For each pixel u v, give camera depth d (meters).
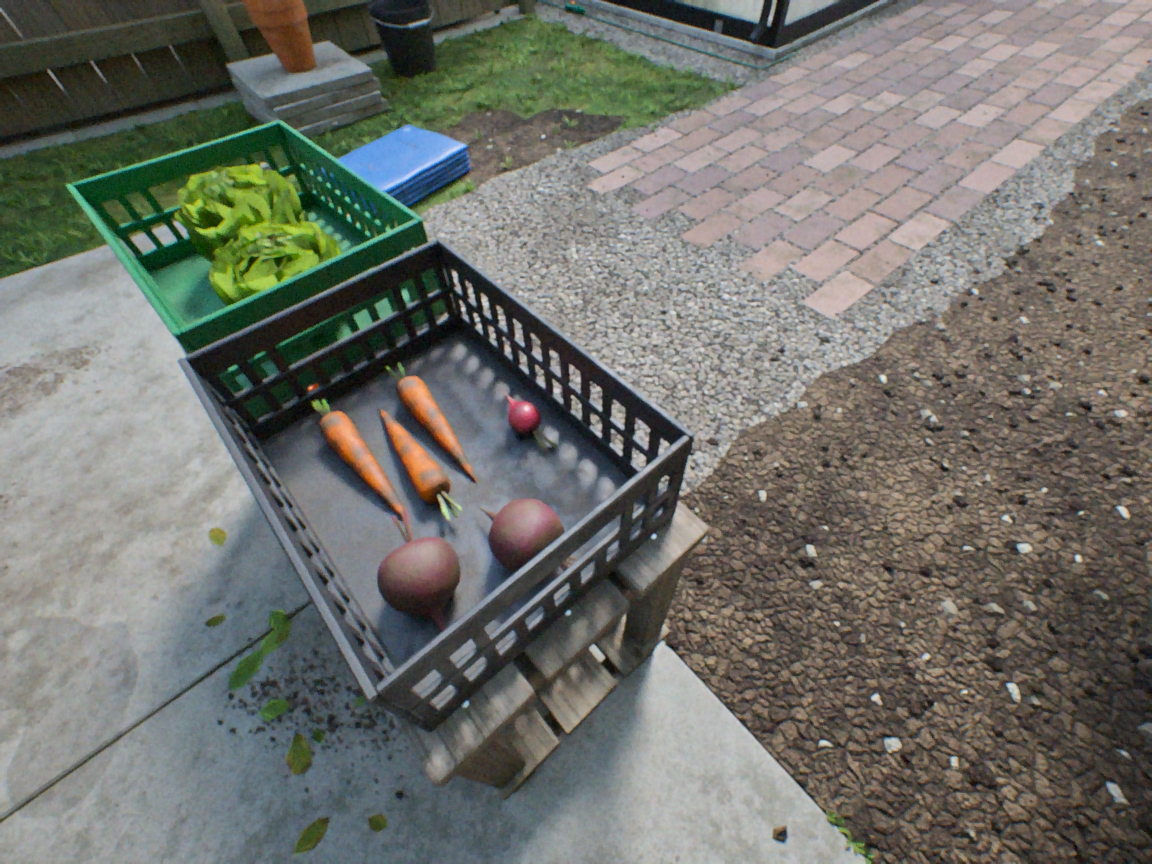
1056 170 1.701
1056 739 0.759
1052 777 0.733
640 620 0.663
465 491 0.502
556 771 0.750
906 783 0.730
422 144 1.805
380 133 2.078
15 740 0.809
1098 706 0.783
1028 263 1.422
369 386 0.592
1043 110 1.958
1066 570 0.905
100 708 0.828
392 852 0.703
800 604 0.883
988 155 1.783
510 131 2.048
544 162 1.878
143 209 1.767
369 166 1.717
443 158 1.740
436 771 0.369
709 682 0.815
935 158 1.786
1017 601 0.876
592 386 1.203
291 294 0.523
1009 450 1.058
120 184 0.673
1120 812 0.711
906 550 0.935
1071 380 1.164
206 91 2.385
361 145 2.018
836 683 0.808
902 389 1.166
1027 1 2.673
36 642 0.895
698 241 1.541
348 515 0.491
